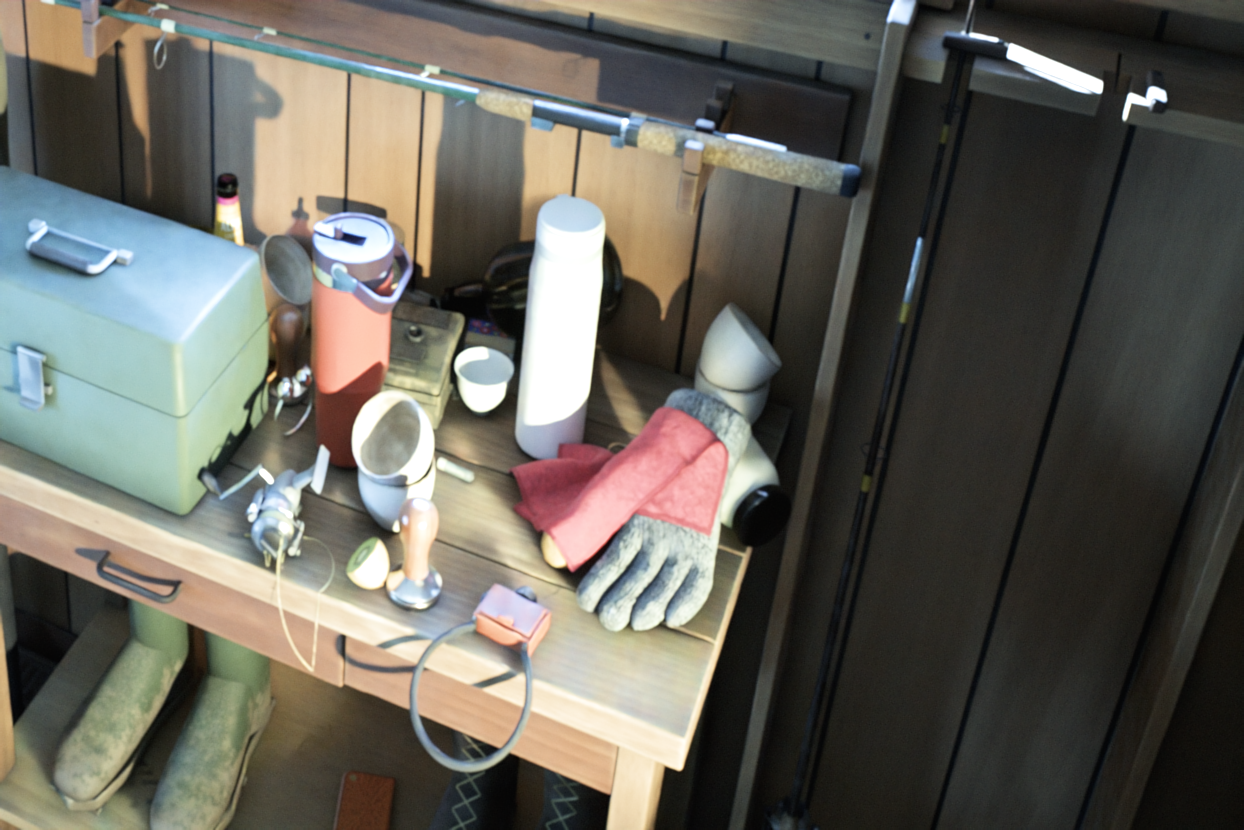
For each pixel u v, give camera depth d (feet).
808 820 6.596
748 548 5.677
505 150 6.414
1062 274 5.534
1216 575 5.198
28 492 6.105
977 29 5.148
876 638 6.518
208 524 5.841
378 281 5.631
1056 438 5.790
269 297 6.339
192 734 7.273
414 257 6.855
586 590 5.412
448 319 6.413
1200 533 5.390
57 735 7.689
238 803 7.353
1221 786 6.044
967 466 6.006
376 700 7.795
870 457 5.683
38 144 7.662
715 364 5.944
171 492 5.836
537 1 6.073
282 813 7.303
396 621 5.446
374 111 6.643
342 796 7.305
